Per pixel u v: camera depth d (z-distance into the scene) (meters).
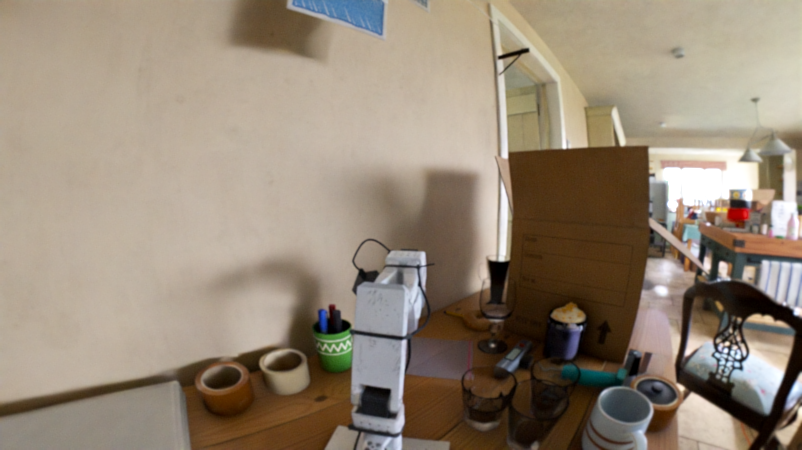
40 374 0.153
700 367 0.629
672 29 0.969
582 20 1.204
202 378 0.319
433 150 0.803
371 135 0.646
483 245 1.027
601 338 0.471
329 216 0.582
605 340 0.464
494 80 1.049
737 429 0.522
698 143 2.868
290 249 0.521
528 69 1.549
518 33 1.213
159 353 0.317
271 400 0.365
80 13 0.173
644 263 0.412
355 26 0.423
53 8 0.142
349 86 0.591
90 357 0.219
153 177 0.322
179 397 0.269
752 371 0.459
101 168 0.250
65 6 0.154
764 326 0.935
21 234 0.155
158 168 0.328
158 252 0.333
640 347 0.466
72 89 0.194
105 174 0.256
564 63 1.819
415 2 0.521
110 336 0.252
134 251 0.300
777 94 1.043
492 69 1.038
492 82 1.037
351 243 0.625
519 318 0.634
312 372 0.472
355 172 0.623
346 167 0.605
